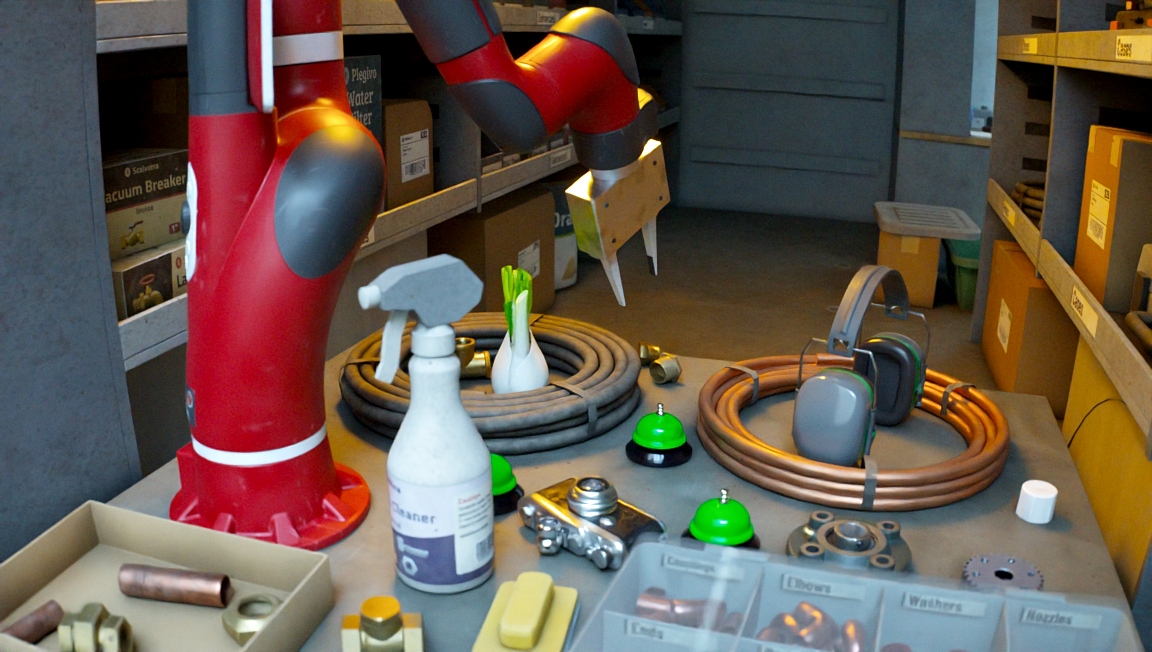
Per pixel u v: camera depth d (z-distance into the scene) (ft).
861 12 10.914
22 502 2.556
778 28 11.323
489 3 2.757
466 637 2.331
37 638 2.093
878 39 10.983
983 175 8.899
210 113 2.412
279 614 2.127
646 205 3.709
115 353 2.963
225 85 2.391
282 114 2.872
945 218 8.330
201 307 2.562
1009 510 2.946
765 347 6.979
